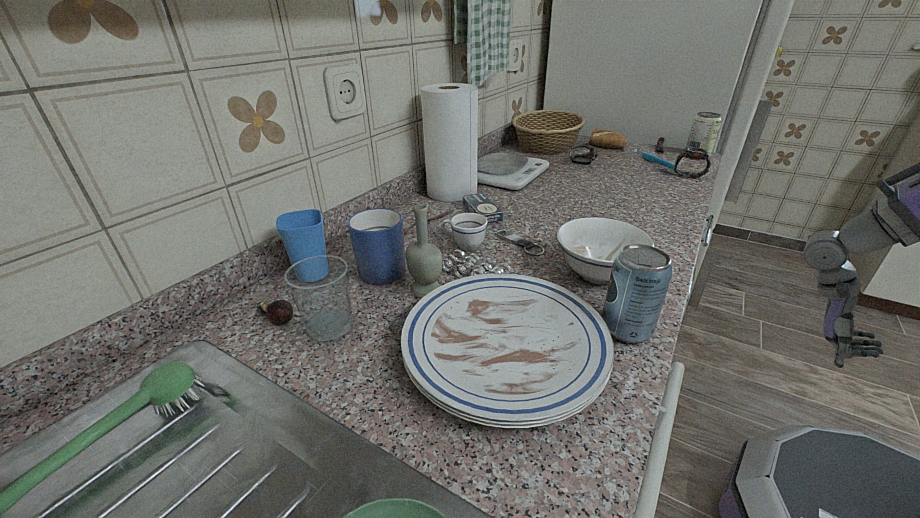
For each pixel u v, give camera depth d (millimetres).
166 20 471
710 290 2123
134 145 477
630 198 904
